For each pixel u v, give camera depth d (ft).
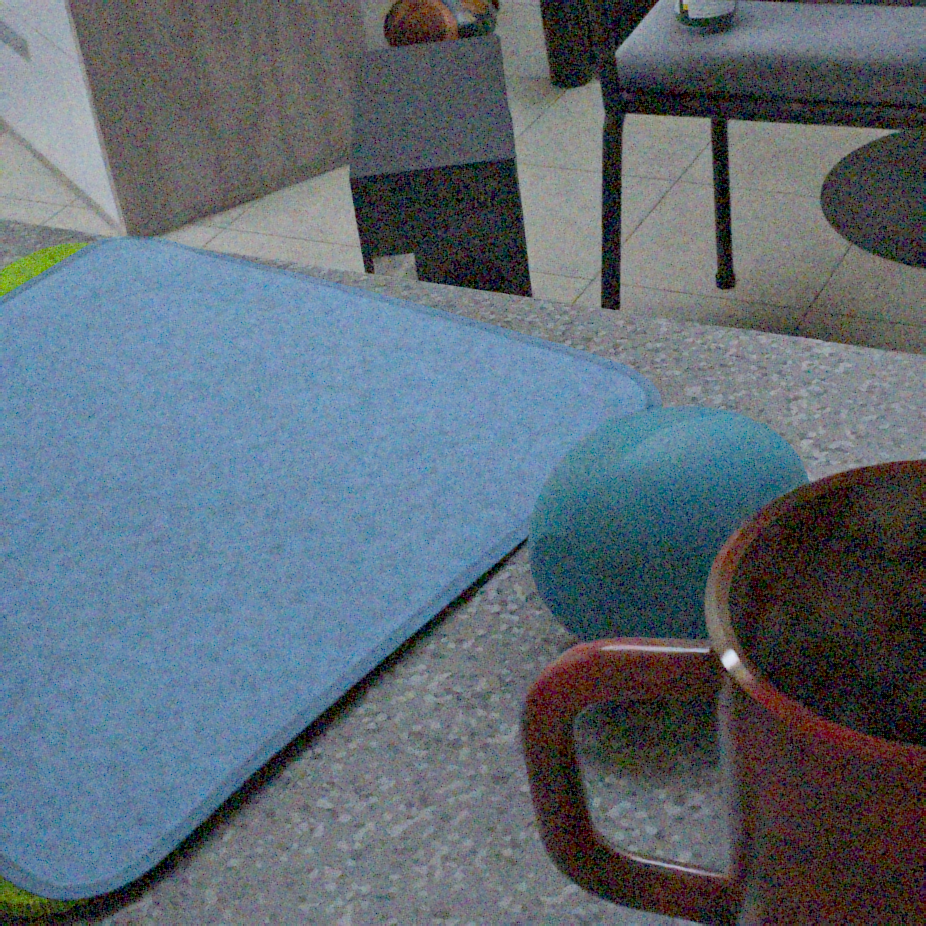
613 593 1.354
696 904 1.163
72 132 9.100
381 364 1.873
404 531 1.624
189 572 1.613
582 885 1.166
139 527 1.680
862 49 5.929
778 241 8.207
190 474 1.743
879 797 0.939
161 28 8.571
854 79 5.866
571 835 1.141
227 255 2.154
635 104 6.219
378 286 2.045
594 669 1.065
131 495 1.725
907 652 1.193
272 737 1.424
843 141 8.958
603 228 6.378
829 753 0.941
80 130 8.953
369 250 6.322
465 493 1.665
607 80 6.109
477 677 1.480
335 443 1.762
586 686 1.068
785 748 0.965
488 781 1.380
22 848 1.360
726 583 1.049
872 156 8.699
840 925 1.013
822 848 0.987
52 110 9.277
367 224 6.270
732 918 1.155
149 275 2.100
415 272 6.379
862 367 1.787
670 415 1.413
